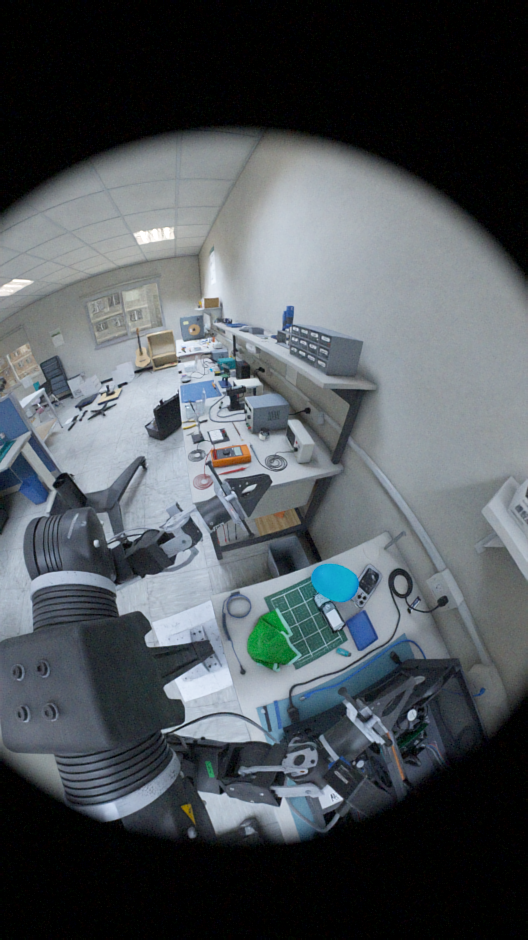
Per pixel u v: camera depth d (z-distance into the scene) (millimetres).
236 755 146
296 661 410
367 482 736
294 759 116
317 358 577
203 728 635
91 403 3353
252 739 269
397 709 124
